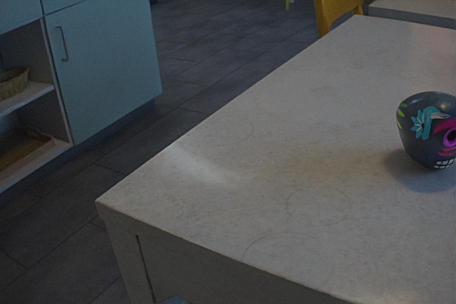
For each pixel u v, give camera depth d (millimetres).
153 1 4651
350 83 693
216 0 4550
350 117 600
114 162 2023
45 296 1365
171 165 536
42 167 1931
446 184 459
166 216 456
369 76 712
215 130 598
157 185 503
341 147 538
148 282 520
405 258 377
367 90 668
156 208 469
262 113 628
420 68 731
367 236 406
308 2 4225
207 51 3180
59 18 1739
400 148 526
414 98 467
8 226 1683
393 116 594
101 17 1921
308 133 572
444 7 1080
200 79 2749
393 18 1087
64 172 1987
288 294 381
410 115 460
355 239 405
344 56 795
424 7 1079
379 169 494
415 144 466
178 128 2241
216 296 454
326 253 394
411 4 1106
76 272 1453
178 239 432
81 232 1628
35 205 1790
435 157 458
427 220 415
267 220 439
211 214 454
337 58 788
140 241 484
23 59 1886
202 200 474
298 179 491
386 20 982
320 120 599
